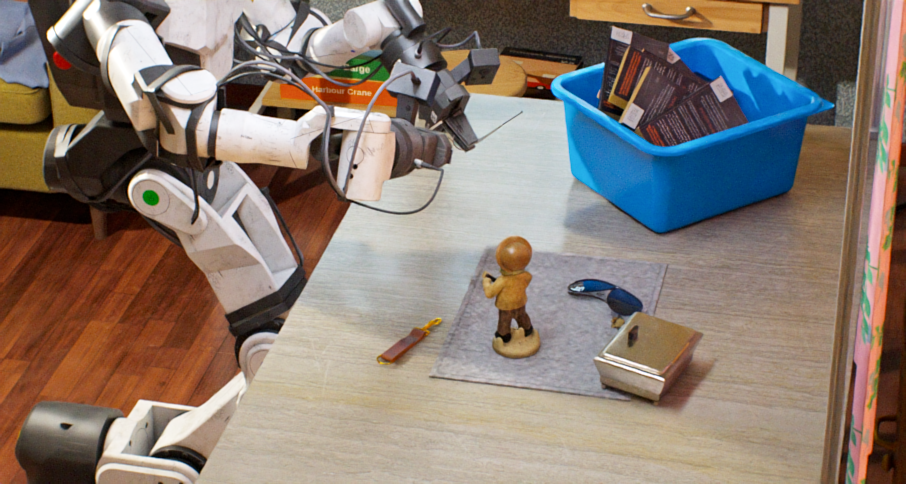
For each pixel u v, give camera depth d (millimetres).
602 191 3795
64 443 3869
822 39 5371
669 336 3284
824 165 3916
